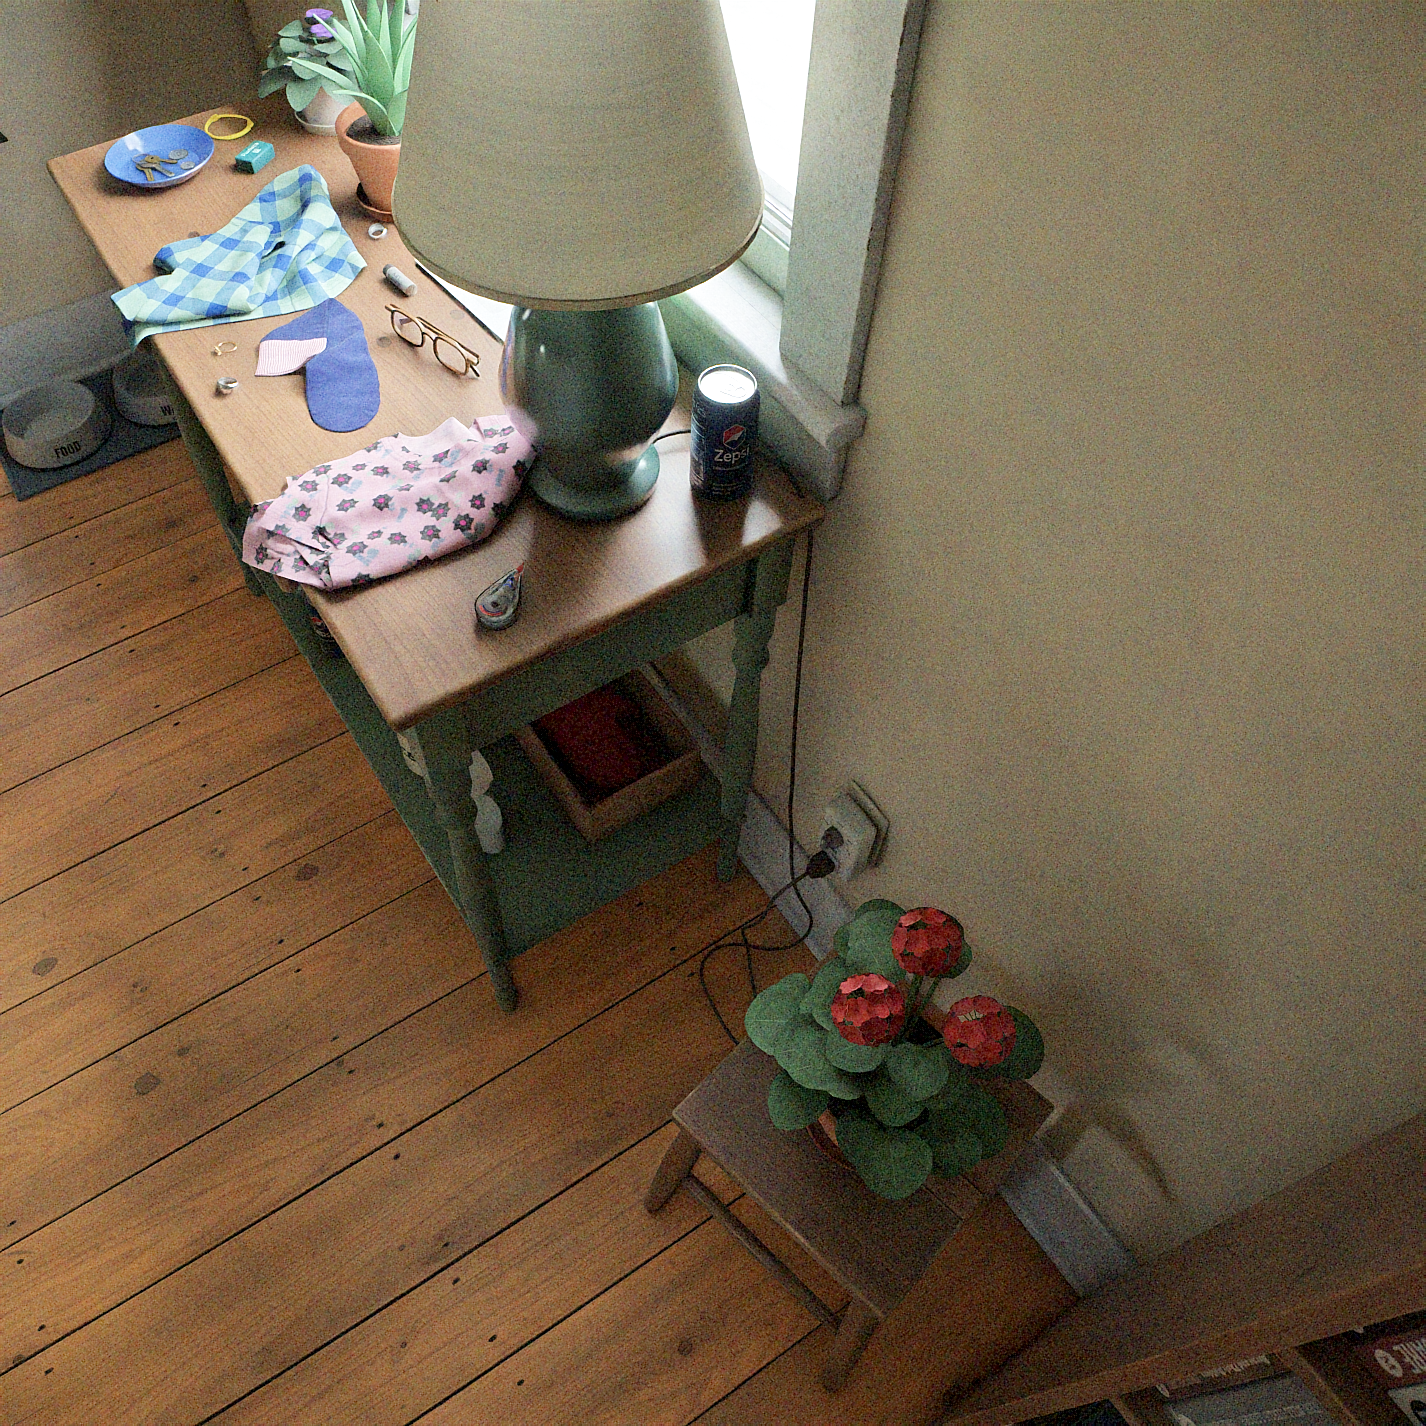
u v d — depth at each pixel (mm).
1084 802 1042
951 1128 971
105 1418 1350
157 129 1424
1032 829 1133
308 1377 1387
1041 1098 1211
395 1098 1583
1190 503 784
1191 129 654
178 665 1973
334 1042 1623
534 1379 1397
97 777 1844
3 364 2263
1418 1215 552
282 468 1125
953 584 1060
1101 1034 1196
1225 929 954
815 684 1386
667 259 810
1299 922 876
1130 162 699
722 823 1622
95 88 2024
